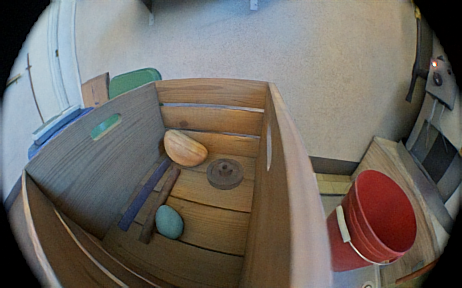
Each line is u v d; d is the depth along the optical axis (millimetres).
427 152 152
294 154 88
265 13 283
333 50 302
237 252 239
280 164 96
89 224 175
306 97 430
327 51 312
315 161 585
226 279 191
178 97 393
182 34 357
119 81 456
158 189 359
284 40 329
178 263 209
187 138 415
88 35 308
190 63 425
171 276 183
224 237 266
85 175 183
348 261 186
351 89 361
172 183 361
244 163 460
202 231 275
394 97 297
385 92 307
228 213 315
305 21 270
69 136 140
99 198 217
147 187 331
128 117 298
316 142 529
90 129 189
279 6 258
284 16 277
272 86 271
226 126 427
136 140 342
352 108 401
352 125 441
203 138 472
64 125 316
